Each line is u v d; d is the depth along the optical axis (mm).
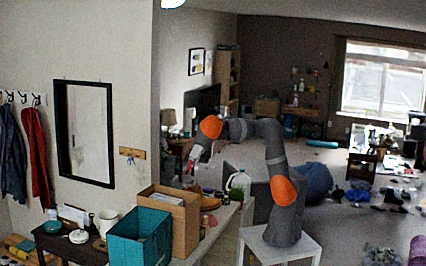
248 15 7951
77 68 2342
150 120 2238
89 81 2321
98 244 2339
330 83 7557
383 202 5016
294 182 2461
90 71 2311
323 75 7708
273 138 2363
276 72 8042
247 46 8125
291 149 7206
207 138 2212
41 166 2612
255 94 8319
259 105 8234
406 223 4407
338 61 7488
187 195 2204
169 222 1992
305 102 7976
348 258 3707
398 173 6057
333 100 7730
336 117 7816
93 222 2501
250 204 3061
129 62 2197
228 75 7074
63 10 2283
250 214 3114
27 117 2497
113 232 1815
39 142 2483
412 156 6950
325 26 7450
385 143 5451
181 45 5744
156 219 2035
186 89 6140
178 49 5670
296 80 7933
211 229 2442
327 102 7811
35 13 2374
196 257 2123
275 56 7967
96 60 2276
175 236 2074
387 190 4956
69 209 2617
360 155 5620
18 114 2643
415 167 6342
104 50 2239
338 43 7382
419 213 4663
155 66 2203
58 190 2662
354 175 5723
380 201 5048
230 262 3023
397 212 4704
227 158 6579
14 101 2605
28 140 2555
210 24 6691
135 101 2243
